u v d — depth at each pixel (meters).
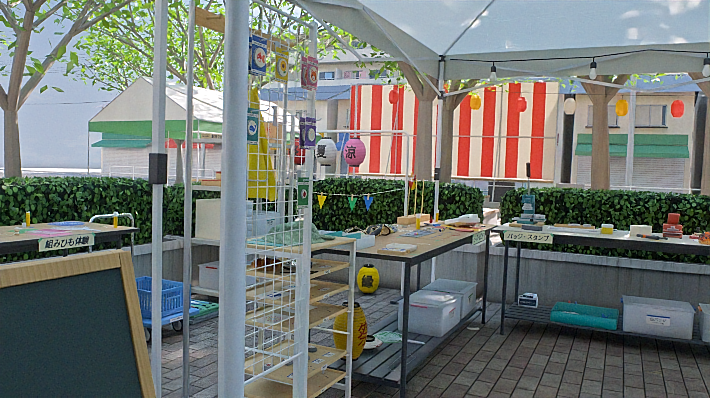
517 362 3.108
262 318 2.222
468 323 3.893
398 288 4.932
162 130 1.766
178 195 4.557
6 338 0.994
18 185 3.194
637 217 4.095
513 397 2.613
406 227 3.505
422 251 2.510
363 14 3.125
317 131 4.849
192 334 3.425
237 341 0.669
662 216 4.032
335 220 5.265
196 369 2.841
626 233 3.611
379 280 5.011
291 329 2.056
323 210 5.317
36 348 1.041
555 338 3.586
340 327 2.667
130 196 3.925
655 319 3.277
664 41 3.681
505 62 4.190
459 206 4.734
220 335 1.559
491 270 4.556
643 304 3.329
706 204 3.903
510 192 4.597
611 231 3.521
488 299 4.576
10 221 3.111
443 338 3.126
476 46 4.208
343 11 2.908
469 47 4.239
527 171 3.809
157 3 1.735
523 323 3.932
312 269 2.275
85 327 1.143
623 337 3.651
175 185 4.689
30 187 3.234
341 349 2.680
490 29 3.982
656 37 3.657
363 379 2.545
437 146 4.413
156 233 1.776
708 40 3.573
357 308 2.693
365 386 2.701
